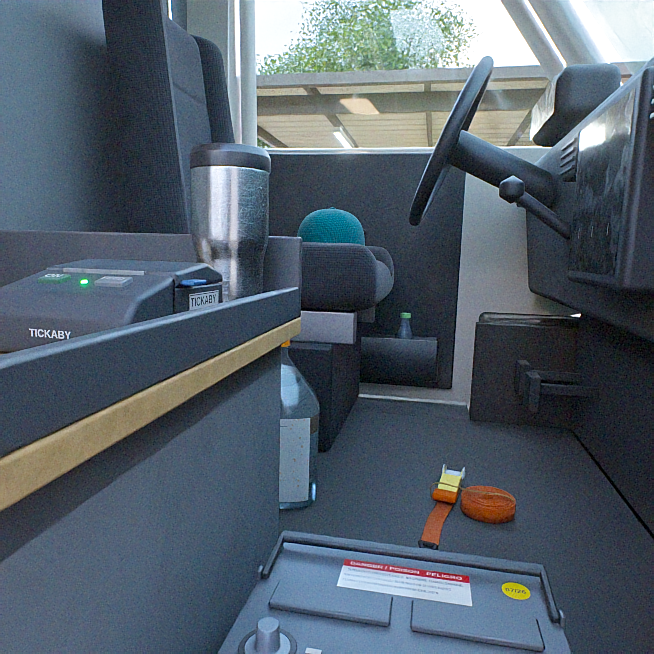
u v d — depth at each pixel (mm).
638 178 622
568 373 1310
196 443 400
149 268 401
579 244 829
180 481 378
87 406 237
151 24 1153
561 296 1172
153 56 1157
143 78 1155
